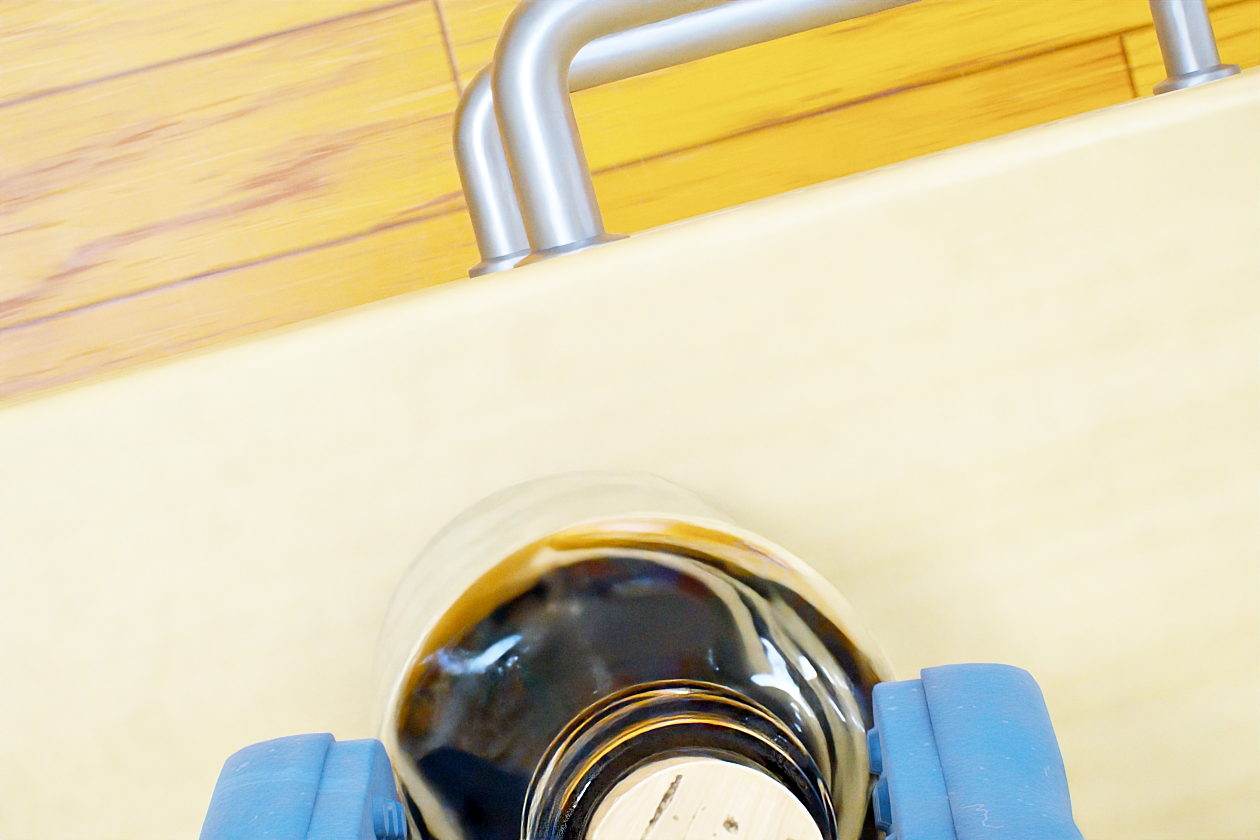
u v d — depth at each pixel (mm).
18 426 288
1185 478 298
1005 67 1163
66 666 289
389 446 291
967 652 297
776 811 193
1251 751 299
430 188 1147
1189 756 299
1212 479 298
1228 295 297
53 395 291
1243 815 300
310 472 291
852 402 295
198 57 1138
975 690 210
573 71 564
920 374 295
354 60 1143
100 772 290
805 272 294
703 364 293
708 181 1156
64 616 289
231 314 1143
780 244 293
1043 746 203
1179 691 298
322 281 1145
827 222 294
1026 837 188
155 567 290
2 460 288
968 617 296
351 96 1143
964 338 295
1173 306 297
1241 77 299
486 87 563
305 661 291
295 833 201
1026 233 295
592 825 198
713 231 293
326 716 292
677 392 293
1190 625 298
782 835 193
